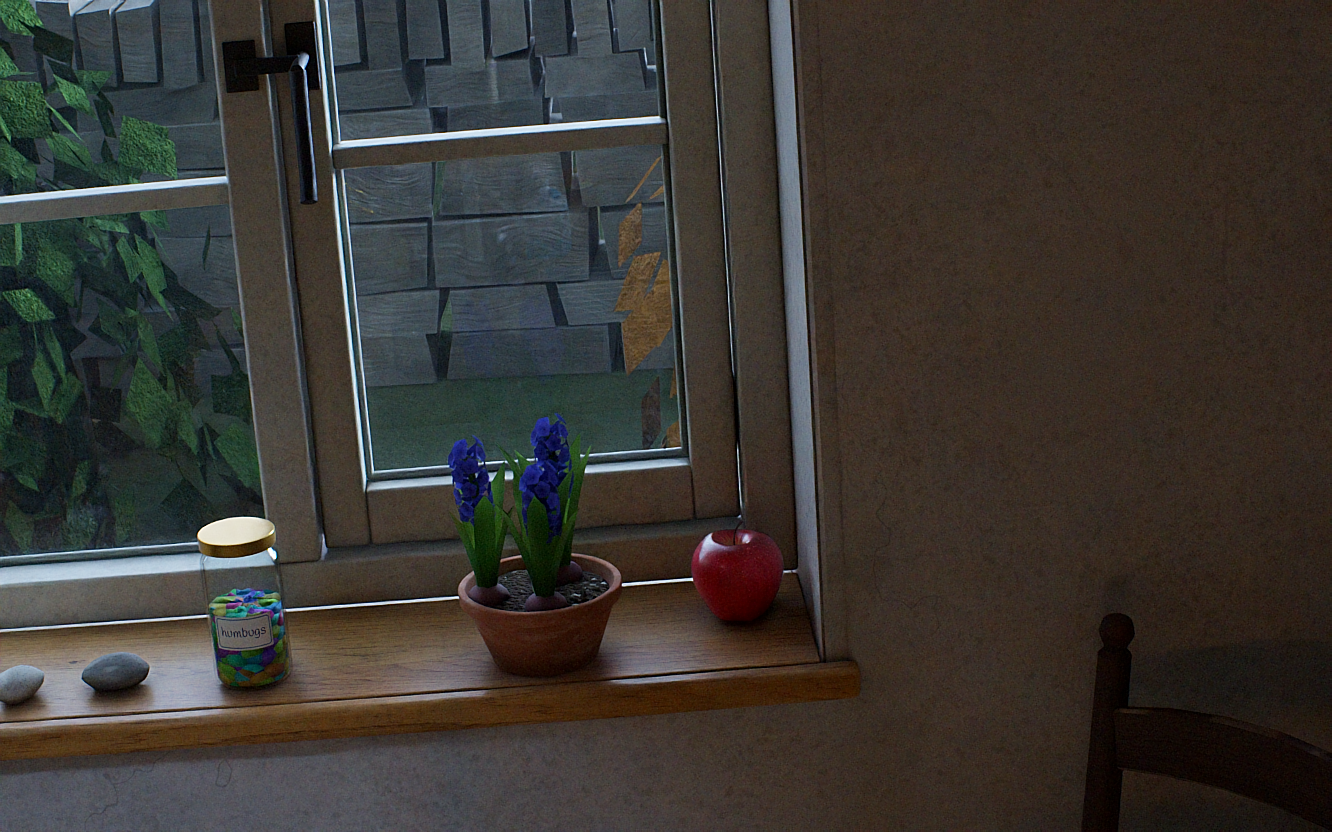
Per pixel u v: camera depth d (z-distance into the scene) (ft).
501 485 7.336
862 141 6.861
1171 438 7.167
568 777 7.403
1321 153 6.928
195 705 7.289
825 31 6.763
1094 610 7.320
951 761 7.447
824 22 6.755
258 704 7.281
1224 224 6.979
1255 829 7.577
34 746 7.210
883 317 7.017
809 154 6.867
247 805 7.387
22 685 7.330
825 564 7.237
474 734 7.347
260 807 7.390
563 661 7.312
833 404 7.094
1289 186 6.953
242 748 7.330
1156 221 6.967
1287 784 6.709
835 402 7.094
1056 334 7.056
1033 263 6.989
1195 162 6.920
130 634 7.794
